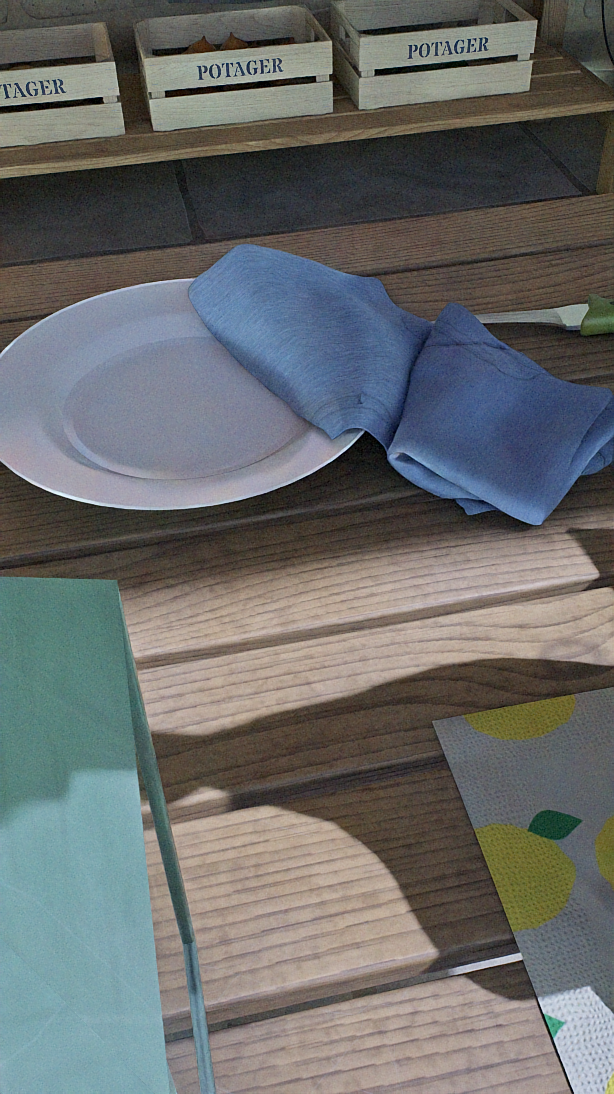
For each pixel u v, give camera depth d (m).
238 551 0.477
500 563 0.466
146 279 0.675
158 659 0.434
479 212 0.736
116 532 0.489
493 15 2.412
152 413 0.553
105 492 0.481
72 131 2.148
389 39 2.159
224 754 0.392
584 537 0.478
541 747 0.390
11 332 0.629
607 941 0.333
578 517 0.488
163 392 0.568
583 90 2.301
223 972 0.330
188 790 0.381
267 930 0.340
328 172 2.553
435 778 0.382
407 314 0.616
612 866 0.353
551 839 0.361
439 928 0.339
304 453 0.501
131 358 0.595
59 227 2.363
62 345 0.584
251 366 0.567
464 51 2.209
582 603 0.446
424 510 0.495
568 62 2.440
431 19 2.414
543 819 0.367
